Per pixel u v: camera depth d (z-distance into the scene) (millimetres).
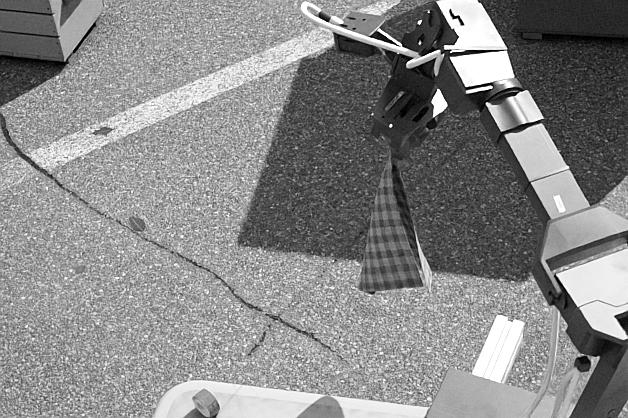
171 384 2403
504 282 2577
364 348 2448
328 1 3585
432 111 1098
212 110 3165
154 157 3015
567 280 896
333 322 2513
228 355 2456
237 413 1423
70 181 2958
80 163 3015
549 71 3212
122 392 2394
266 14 3547
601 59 3243
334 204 2823
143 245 2748
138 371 2437
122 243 2758
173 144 3055
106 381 2420
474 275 2600
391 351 2437
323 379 2388
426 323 2494
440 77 998
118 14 3602
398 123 1077
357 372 2397
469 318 2497
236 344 2480
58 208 2876
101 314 2576
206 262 2688
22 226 2830
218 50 3403
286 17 3525
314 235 2738
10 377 2446
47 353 2493
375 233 1276
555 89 3143
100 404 2372
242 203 2847
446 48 976
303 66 3308
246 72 3302
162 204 2863
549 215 931
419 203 2806
